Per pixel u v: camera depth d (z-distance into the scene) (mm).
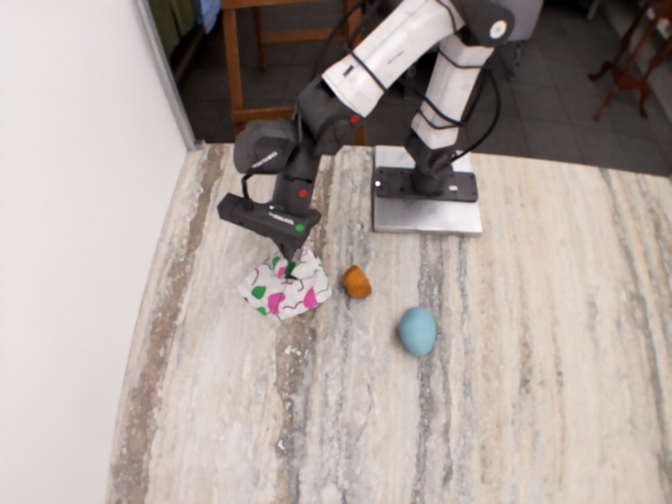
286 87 2101
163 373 668
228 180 862
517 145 1879
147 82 684
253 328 706
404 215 787
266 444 612
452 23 448
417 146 694
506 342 680
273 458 601
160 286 747
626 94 2113
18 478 377
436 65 577
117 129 608
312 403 643
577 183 843
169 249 785
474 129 1928
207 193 847
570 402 621
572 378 641
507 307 711
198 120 2006
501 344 679
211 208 829
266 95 2075
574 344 671
